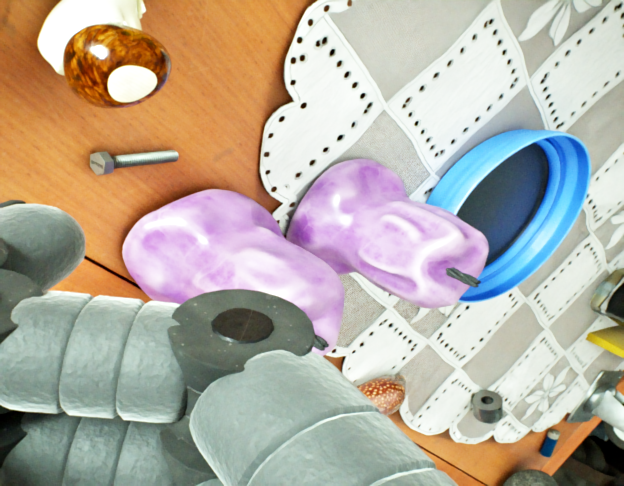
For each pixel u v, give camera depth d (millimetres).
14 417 138
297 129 459
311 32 426
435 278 440
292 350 118
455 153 580
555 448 1104
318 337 380
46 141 367
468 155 577
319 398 108
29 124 357
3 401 120
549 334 873
